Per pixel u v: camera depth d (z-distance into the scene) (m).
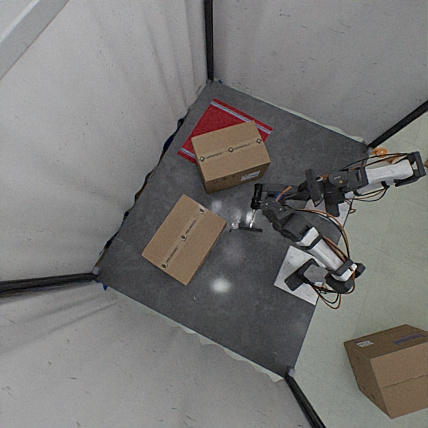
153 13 0.725
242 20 0.967
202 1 0.937
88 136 0.682
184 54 0.990
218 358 0.873
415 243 1.913
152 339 0.803
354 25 0.808
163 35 0.810
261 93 1.298
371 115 1.097
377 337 1.663
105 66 0.624
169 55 0.894
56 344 0.539
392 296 1.808
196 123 1.271
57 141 0.598
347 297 1.798
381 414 1.618
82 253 0.956
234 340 1.019
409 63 0.834
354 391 1.647
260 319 1.042
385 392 1.379
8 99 0.454
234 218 1.150
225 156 1.006
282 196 0.785
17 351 0.458
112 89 0.681
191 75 1.121
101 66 0.610
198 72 1.234
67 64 0.538
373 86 0.981
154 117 1.017
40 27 0.169
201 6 0.949
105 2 0.557
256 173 1.092
